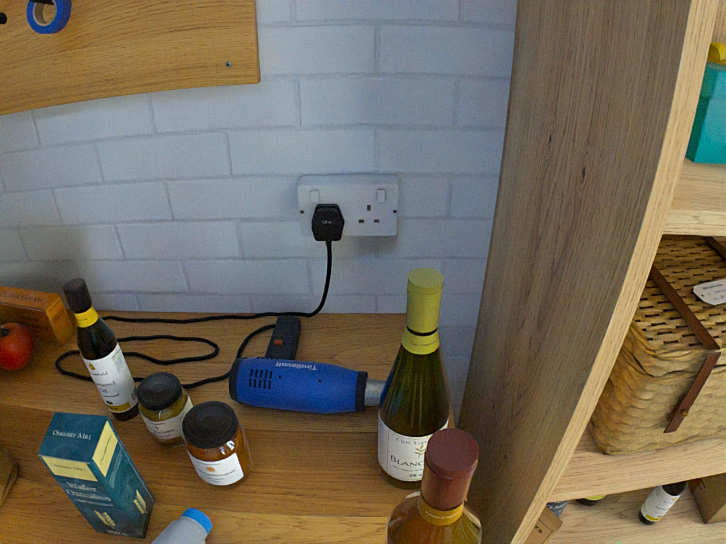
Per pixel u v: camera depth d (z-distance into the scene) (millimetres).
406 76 639
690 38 247
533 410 559
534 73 538
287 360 672
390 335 815
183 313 861
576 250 445
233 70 612
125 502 459
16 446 582
